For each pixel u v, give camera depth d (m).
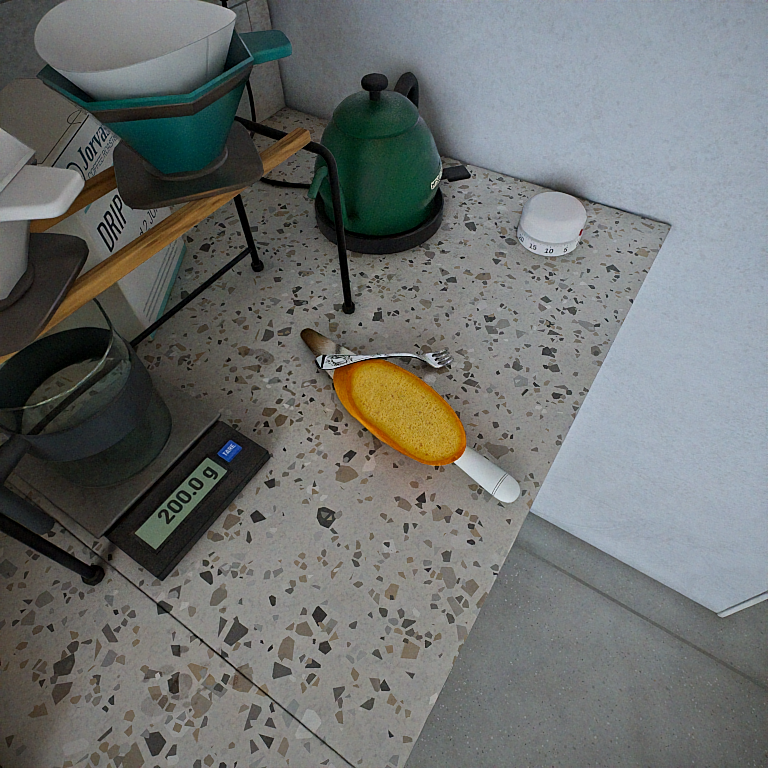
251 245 0.553
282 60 0.770
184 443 0.416
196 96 0.285
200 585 0.373
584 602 1.203
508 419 0.454
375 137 0.513
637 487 1.017
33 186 0.232
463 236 0.611
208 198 0.341
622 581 1.230
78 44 0.319
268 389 0.479
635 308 0.732
